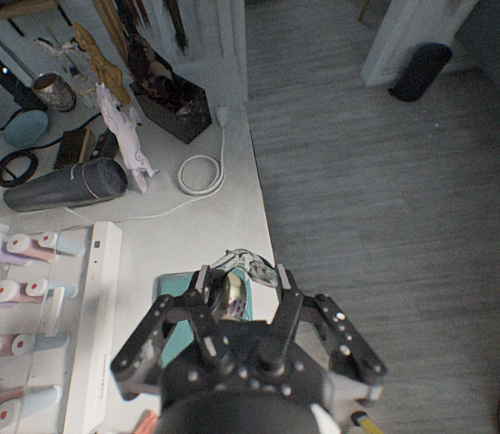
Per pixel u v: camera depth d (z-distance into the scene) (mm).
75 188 374
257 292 339
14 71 1293
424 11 1234
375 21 1899
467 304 1035
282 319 123
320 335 141
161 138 486
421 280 1096
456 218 1191
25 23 1111
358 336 117
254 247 367
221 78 539
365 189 1316
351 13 1980
